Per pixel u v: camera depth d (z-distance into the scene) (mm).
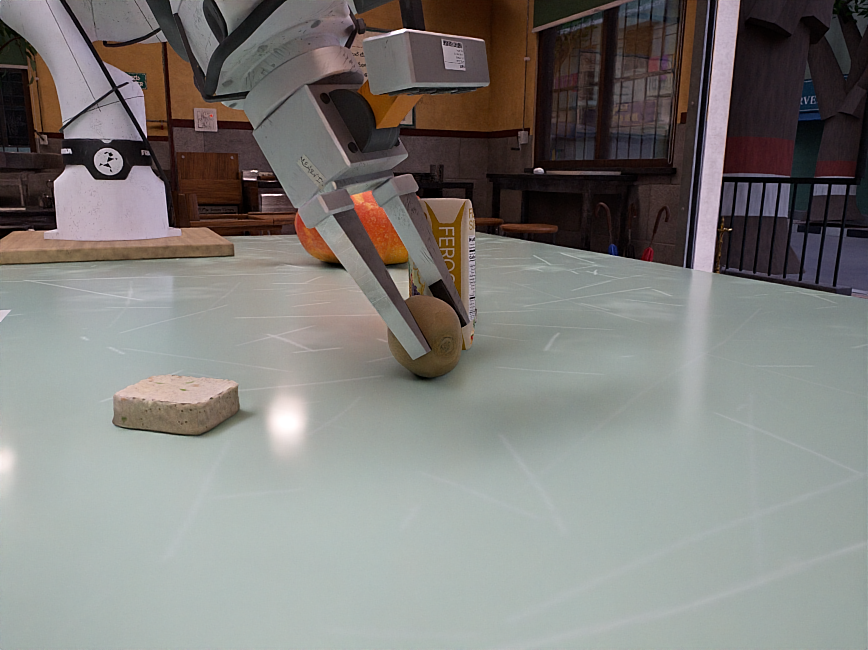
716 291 725
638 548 223
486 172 5265
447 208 441
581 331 532
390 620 186
